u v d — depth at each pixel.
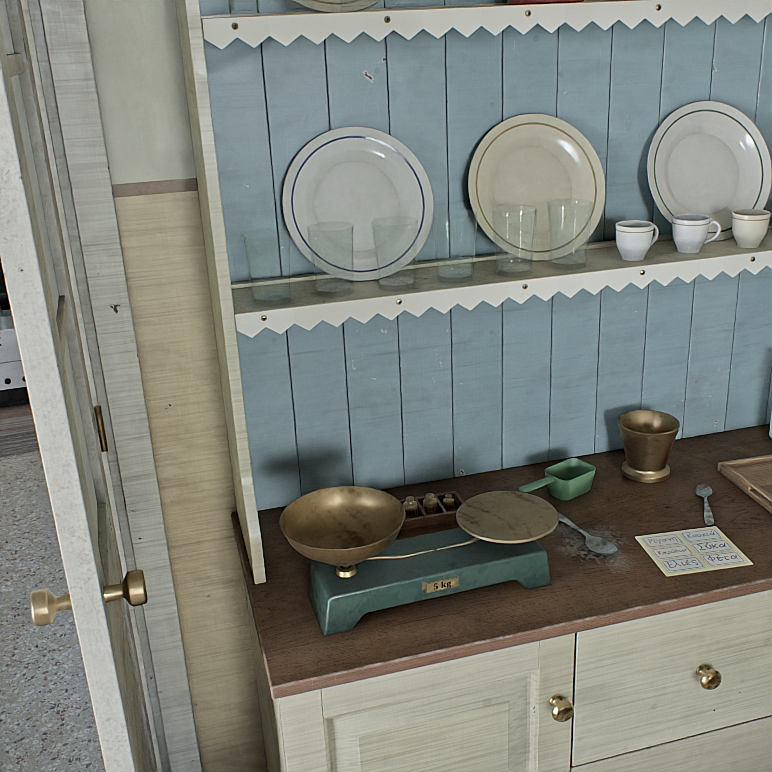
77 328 1.367
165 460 1.534
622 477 1.644
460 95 1.430
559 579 1.352
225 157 1.366
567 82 1.470
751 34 1.527
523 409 1.660
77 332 1.352
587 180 1.497
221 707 1.738
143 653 1.651
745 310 1.718
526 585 1.326
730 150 1.576
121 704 1.096
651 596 1.302
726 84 1.547
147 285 1.426
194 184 1.392
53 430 0.958
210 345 1.487
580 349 1.649
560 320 1.617
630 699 1.354
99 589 1.036
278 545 1.477
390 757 1.268
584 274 1.394
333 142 1.393
